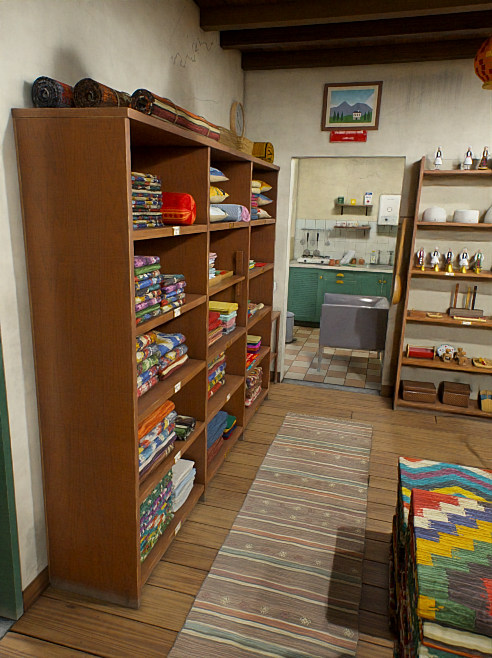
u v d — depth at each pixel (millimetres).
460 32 3213
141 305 1870
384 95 3944
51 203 1764
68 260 1798
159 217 2127
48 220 1783
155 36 2660
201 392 2669
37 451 2026
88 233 1750
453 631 1210
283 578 2269
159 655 1884
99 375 1875
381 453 3446
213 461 3052
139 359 2022
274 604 2124
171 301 2147
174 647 1913
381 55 3806
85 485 2015
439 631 1214
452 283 4111
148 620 2034
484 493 2057
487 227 3947
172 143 2290
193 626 2006
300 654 1900
